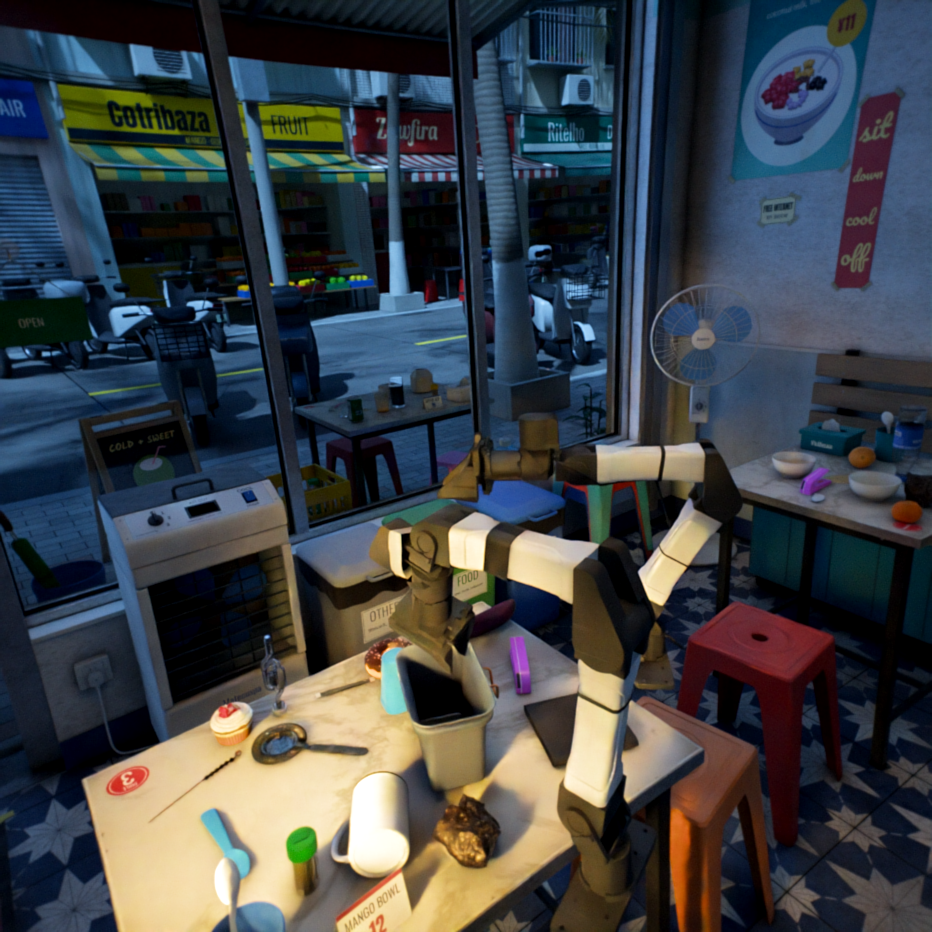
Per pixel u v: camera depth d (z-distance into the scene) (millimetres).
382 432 3181
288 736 1229
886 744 2074
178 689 2118
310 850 935
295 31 3828
